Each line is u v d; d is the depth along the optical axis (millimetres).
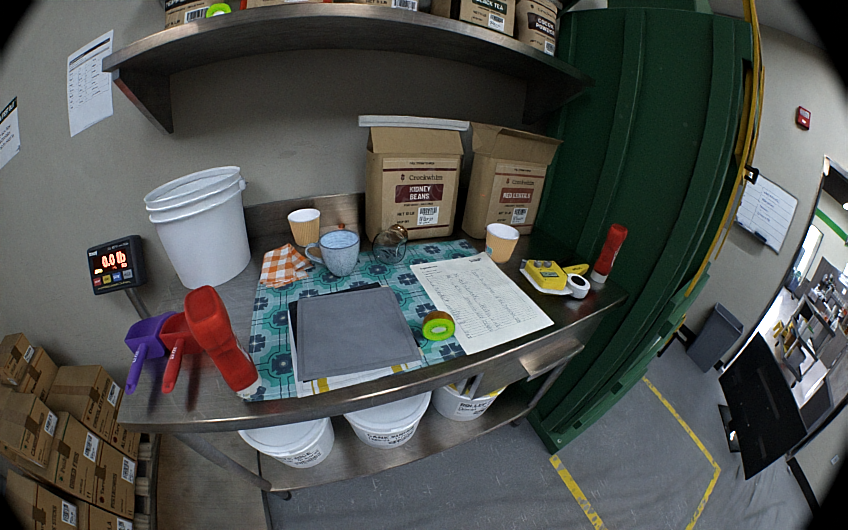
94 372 482
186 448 699
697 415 926
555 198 874
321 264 608
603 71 526
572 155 754
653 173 499
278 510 680
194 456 685
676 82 331
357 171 748
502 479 879
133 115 357
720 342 1078
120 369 698
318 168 698
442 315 415
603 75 532
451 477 897
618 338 662
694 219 395
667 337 858
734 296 1072
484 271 630
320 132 641
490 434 1072
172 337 315
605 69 516
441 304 519
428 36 418
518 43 416
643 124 479
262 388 322
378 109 661
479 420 933
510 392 1044
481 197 707
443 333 428
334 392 342
